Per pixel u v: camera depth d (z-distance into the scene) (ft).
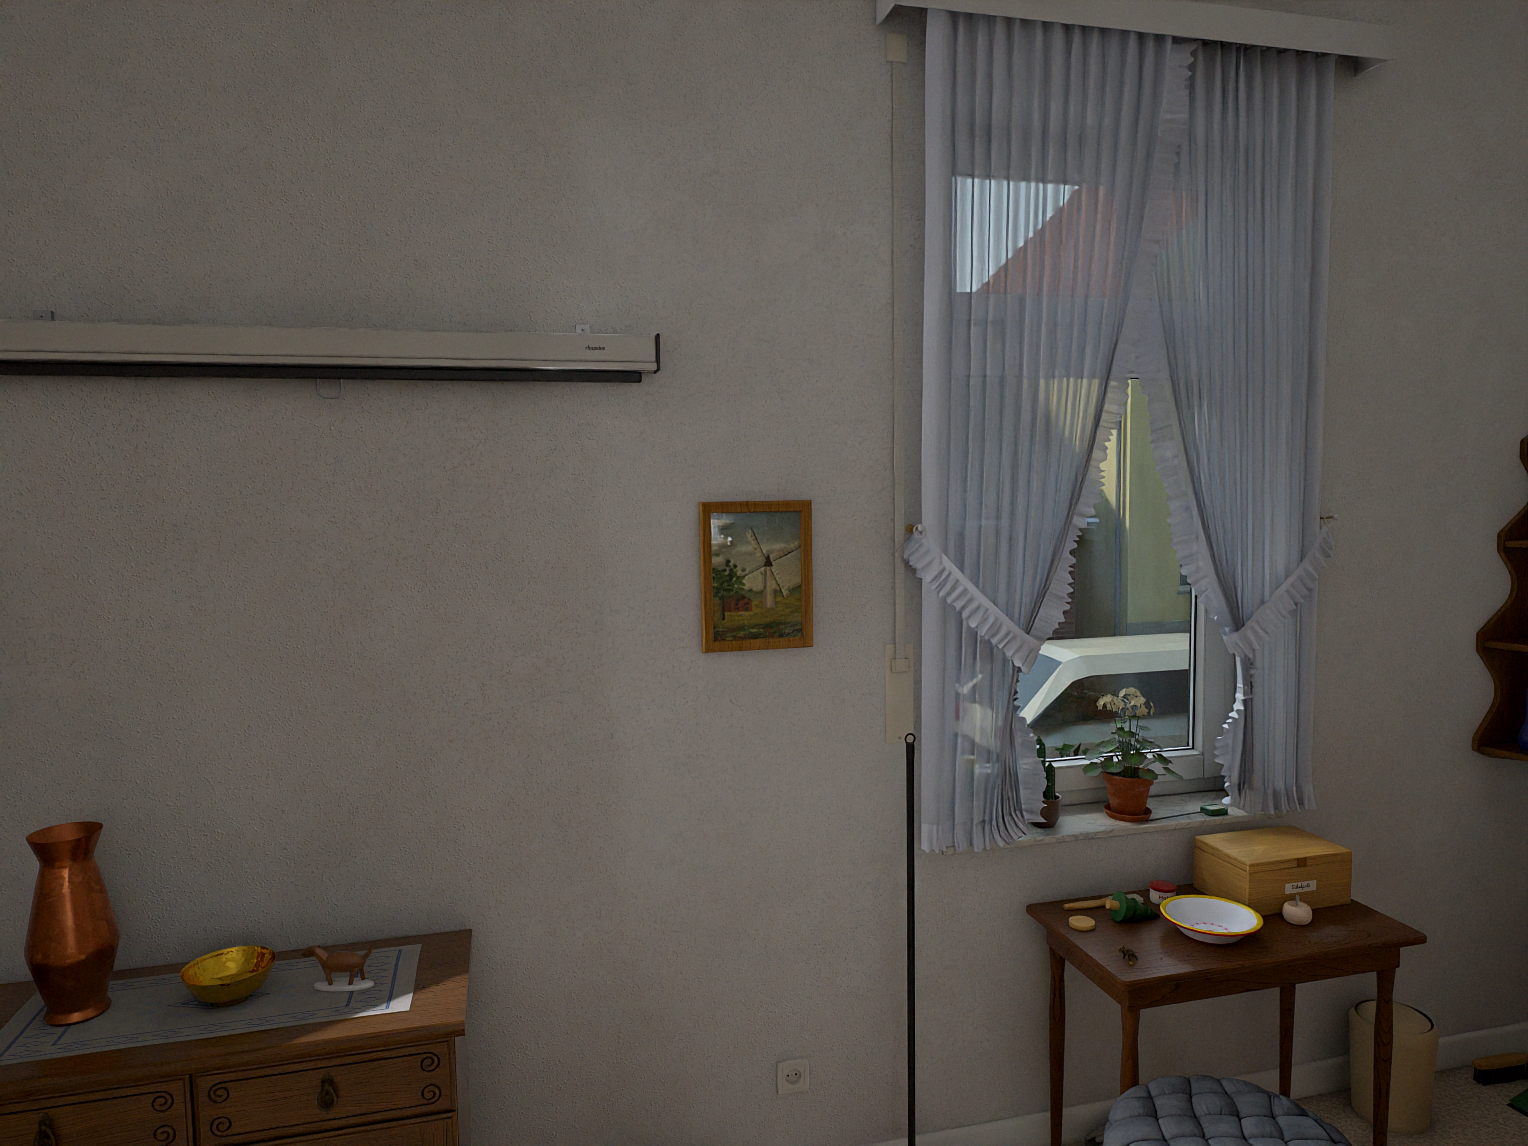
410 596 6.944
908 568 7.851
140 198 6.364
